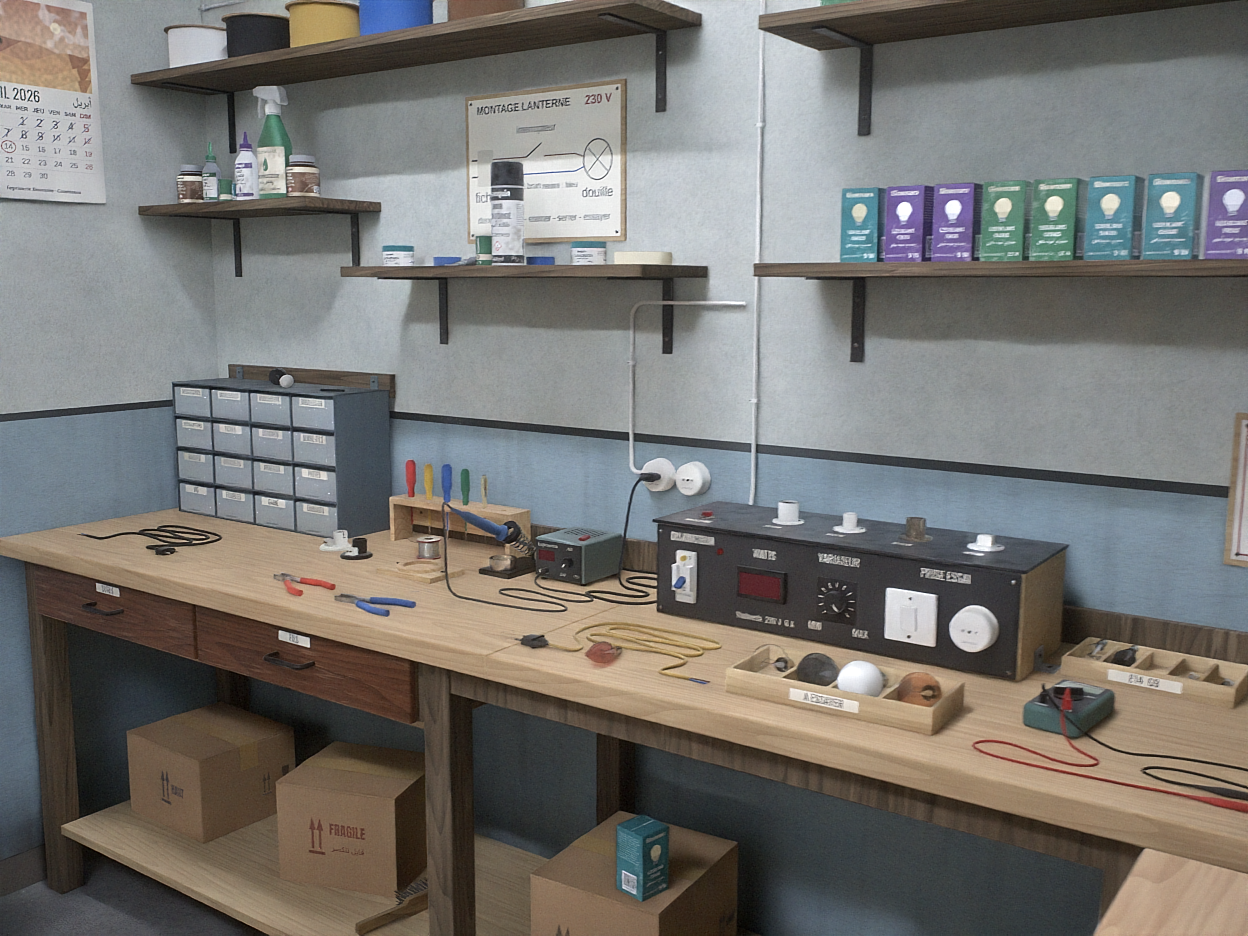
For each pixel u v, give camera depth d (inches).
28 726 111.20
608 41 91.66
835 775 62.12
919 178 78.86
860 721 62.36
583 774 102.21
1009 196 68.56
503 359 101.74
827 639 75.15
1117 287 72.57
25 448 108.58
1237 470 69.66
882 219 73.92
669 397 92.41
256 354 120.70
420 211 105.22
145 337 117.41
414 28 91.34
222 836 108.04
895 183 79.85
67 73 108.33
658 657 72.94
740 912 94.46
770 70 84.12
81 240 111.15
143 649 120.35
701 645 75.40
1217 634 70.97
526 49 95.60
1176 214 63.62
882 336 81.70
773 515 83.11
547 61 95.24
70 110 108.82
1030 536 77.48
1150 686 66.92
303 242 114.57
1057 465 75.95
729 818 93.96
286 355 118.04
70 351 111.25
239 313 121.47
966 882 83.02
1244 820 50.97
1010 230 68.76
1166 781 54.69
